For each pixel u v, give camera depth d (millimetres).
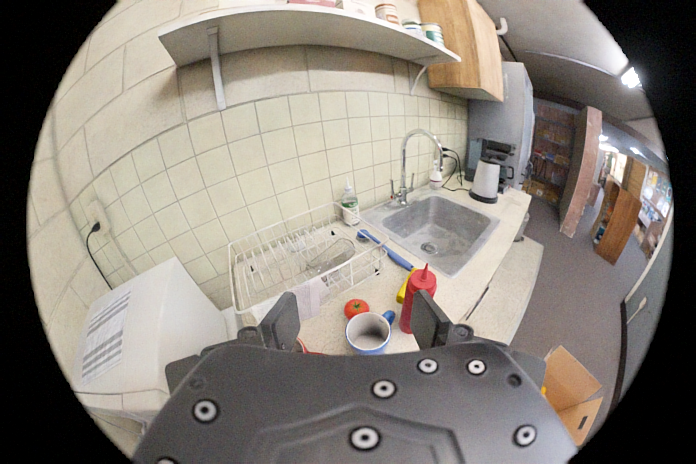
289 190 626
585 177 1043
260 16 187
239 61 336
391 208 838
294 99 492
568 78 640
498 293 1229
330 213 764
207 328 308
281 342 79
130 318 144
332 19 267
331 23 288
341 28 322
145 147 279
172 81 245
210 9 165
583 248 1216
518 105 691
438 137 957
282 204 630
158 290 215
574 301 786
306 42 387
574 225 1384
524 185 2214
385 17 348
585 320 562
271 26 244
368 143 720
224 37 214
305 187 654
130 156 251
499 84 641
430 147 950
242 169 502
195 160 402
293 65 430
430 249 818
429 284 267
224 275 596
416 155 912
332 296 434
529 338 786
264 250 661
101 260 231
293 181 619
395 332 361
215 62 256
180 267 313
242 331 69
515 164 901
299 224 703
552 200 2206
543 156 2250
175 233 433
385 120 714
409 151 869
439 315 78
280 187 601
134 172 279
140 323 145
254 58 355
